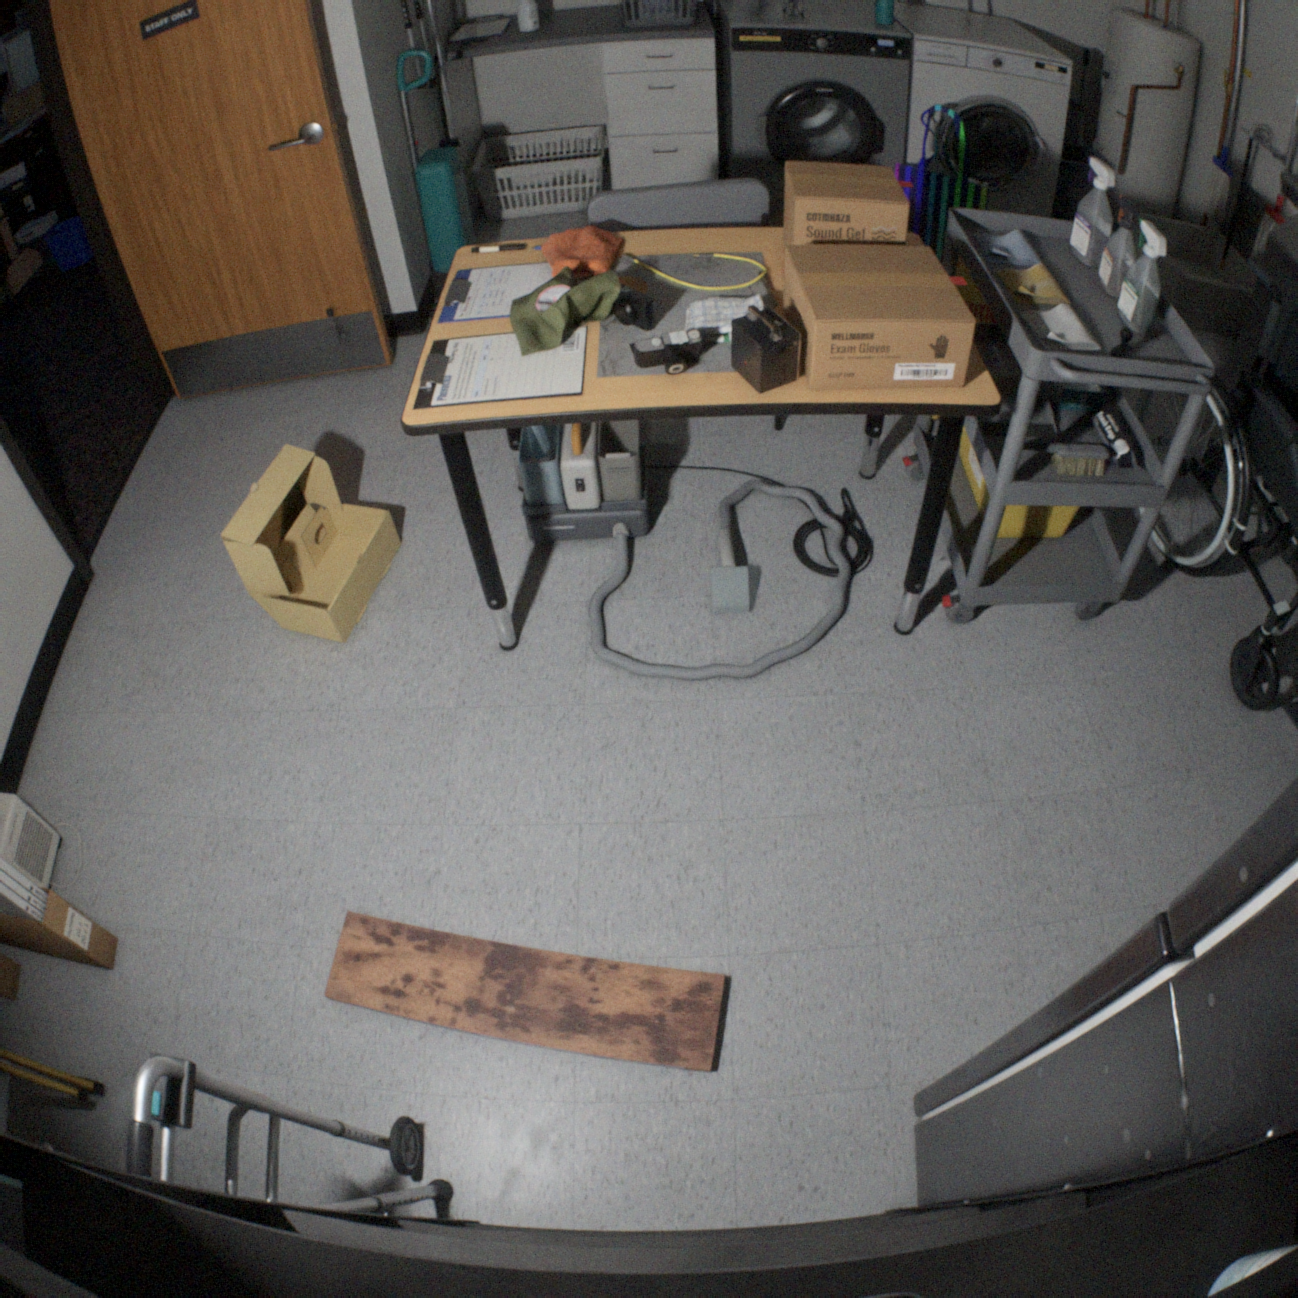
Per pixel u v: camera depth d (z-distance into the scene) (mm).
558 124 3709
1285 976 439
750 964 1716
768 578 2300
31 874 1759
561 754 2032
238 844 1922
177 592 2414
